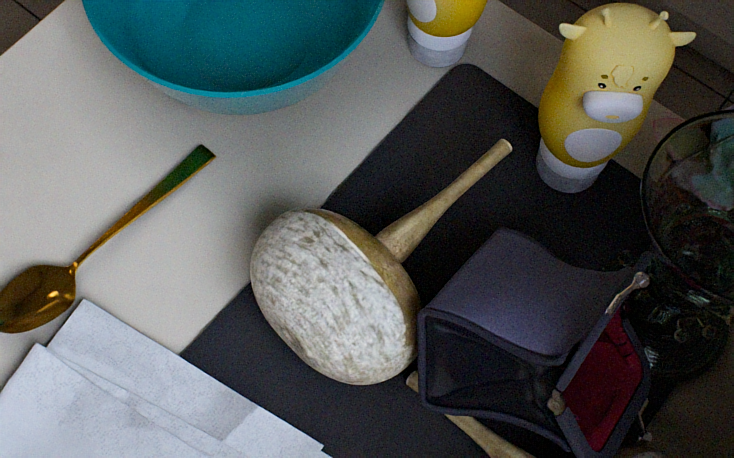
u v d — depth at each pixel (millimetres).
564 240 506
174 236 505
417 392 465
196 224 508
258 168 522
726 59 1617
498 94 542
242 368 473
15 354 476
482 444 442
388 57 554
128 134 529
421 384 425
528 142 530
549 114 461
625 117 427
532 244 448
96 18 481
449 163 523
